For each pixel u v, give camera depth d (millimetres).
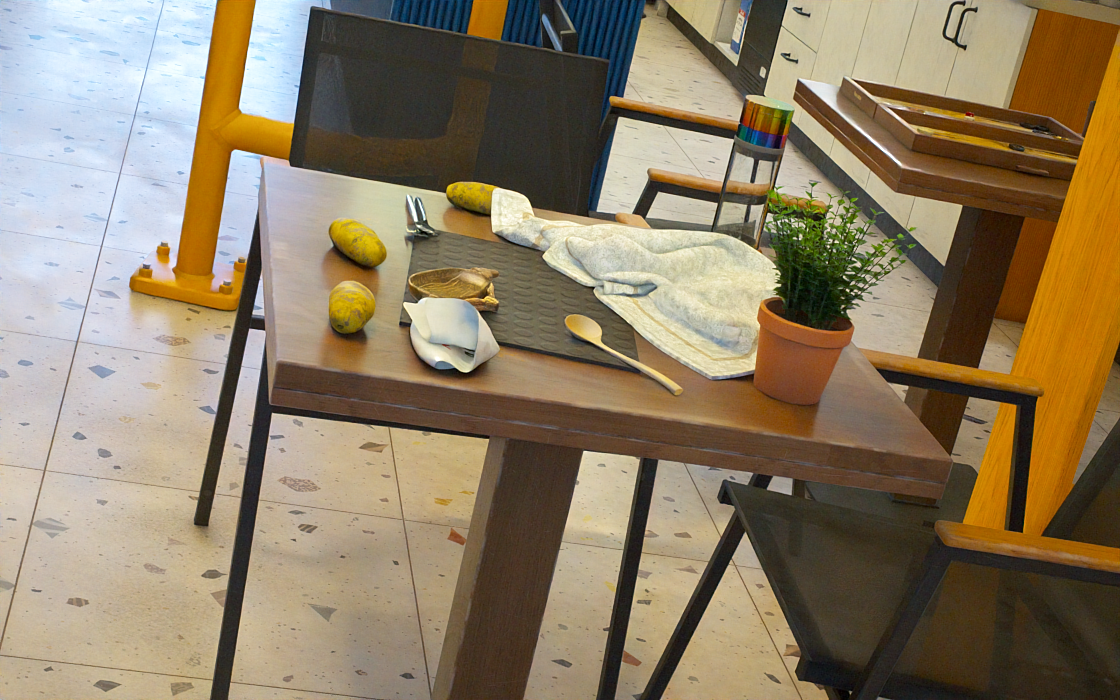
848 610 2229
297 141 2866
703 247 2256
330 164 2885
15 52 5717
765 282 2223
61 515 2989
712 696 2907
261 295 4164
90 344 3680
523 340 1936
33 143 4865
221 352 3793
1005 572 2497
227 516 3115
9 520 2936
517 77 2951
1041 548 1982
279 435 3471
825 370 1941
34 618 2680
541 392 1818
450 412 1792
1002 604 2401
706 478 3738
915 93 3818
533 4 4807
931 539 2521
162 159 4990
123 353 3674
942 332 3681
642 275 2150
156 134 5206
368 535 3165
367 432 3576
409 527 3229
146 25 6475
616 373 1917
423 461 3506
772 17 7310
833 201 6284
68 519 2982
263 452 2515
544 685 2823
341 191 2319
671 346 2024
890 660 2015
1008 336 5203
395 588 3008
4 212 4304
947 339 3680
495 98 2946
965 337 3684
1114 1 5102
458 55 2922
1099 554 2002
